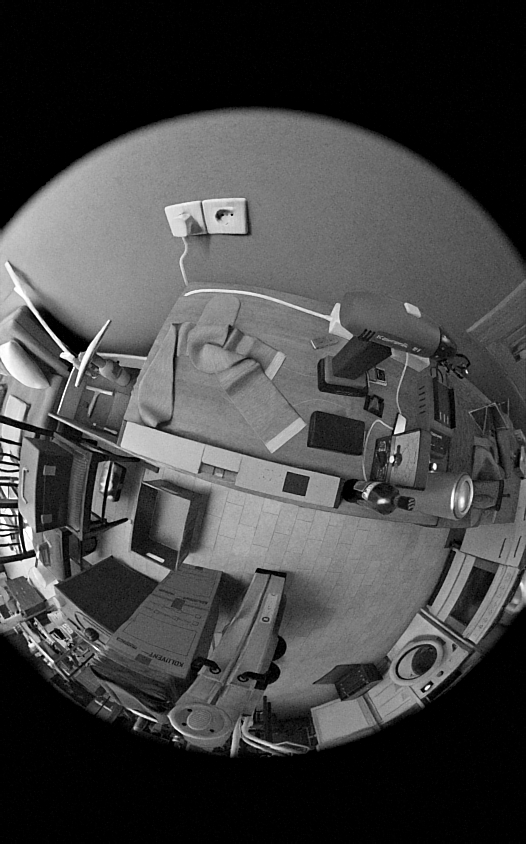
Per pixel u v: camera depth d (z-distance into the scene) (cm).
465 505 15.0
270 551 98.8
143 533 92.2
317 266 30.2
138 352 96.1
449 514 15.6
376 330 15.5
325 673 74.2
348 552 97.0
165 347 34.8
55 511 51.0
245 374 32.1
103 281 39.8
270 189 15.0
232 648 39.7
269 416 32.6
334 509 30.2
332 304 39.5
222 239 27.9
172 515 101.9
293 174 11.0
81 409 82.5
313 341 34.4
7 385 78.9
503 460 26.8
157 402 33.5
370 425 32.3
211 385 34.0
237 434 32.5
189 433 32.7
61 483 55.5
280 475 29.2
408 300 27.7
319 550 98.0
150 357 35.4
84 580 60.2
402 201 8.0
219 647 39.3
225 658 34.3
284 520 101.6
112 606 55.2
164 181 11.9
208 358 33.1
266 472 29.4
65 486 57.9
